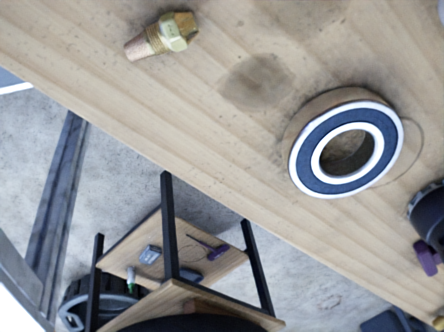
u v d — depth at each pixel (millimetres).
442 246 246
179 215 1518
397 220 293
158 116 199
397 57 197
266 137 219
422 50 196
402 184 265
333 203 265
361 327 2495
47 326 401
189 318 942
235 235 1651
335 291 2133
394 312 2506
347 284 2104
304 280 1990
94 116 193
